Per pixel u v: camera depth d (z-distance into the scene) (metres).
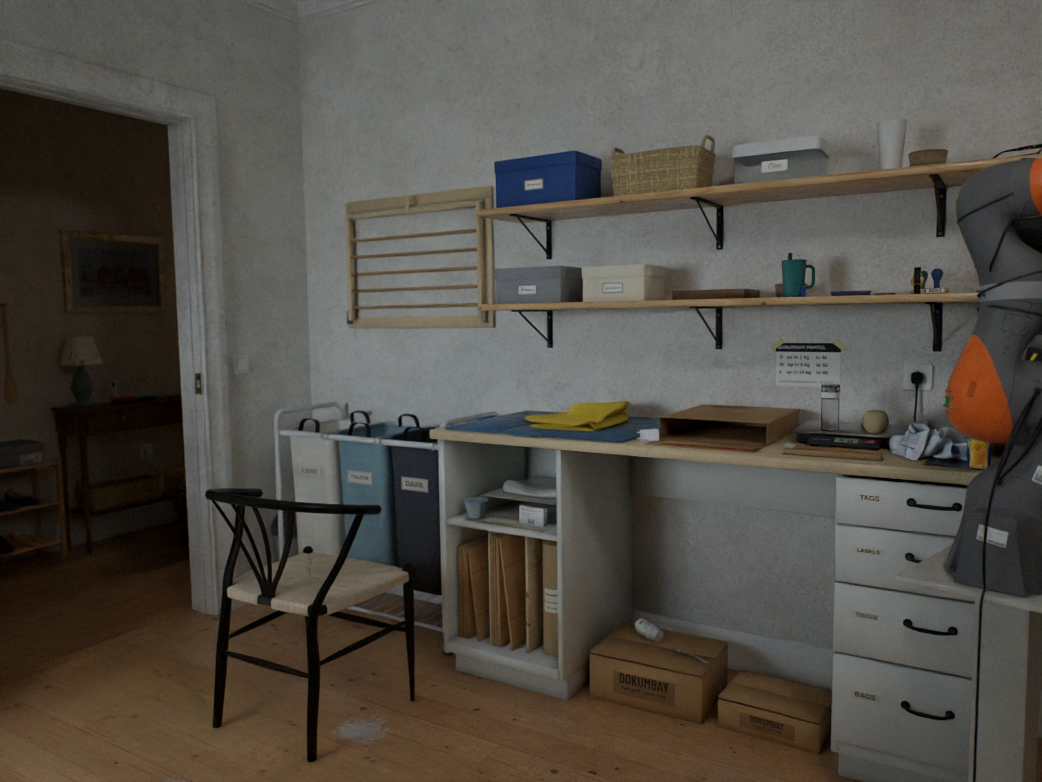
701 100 2.762
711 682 2.548
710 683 2.539
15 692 2.749
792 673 2.739
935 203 2.414
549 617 2.681
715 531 2.862
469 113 3.270
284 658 2.996
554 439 2.495
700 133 2.774
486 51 3.203
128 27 3.033
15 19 2.695
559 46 3.031
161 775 2.234
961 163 2.110
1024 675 1.606
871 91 2.481
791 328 2.666
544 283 2.840
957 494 1.920
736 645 2.836
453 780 2.190
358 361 3.703
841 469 2.045
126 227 4.771
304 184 3.793
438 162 3.372
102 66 2.931
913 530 1.978
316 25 3.671
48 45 2.788
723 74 2.716
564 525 2.550
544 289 2.842
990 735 1.660
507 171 2.877
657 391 2.935
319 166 3.733
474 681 2.785
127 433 4.821
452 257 3.373
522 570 2.821
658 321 2.911
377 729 2.467
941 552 1.817
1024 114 2.278
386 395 3.630
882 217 2.493
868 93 2.486
